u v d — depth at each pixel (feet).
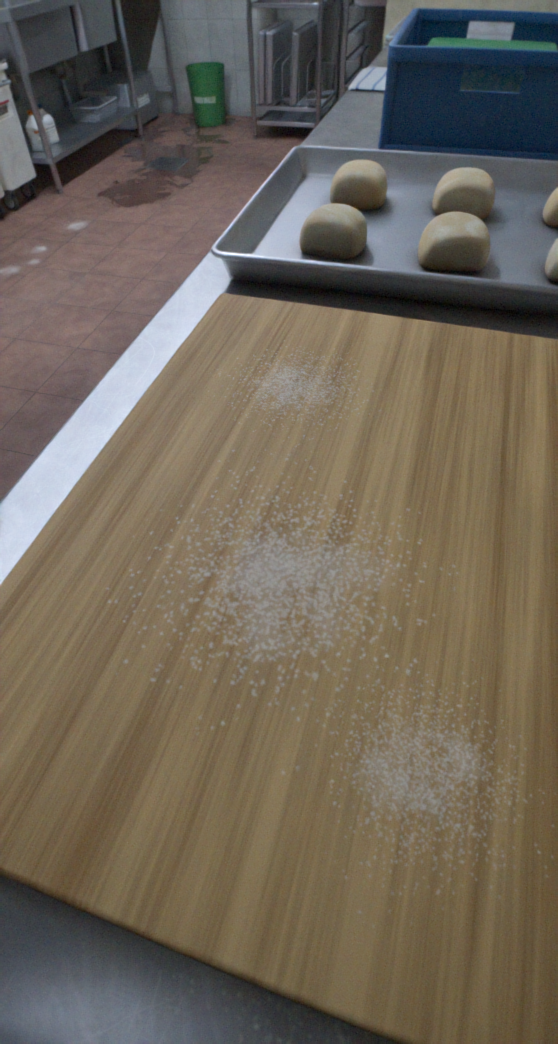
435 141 2.773
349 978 0.658
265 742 0.850
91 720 0.879
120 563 1.085
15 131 9.233
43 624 0.998
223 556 1.089
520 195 2.482
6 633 0.988
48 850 0.758
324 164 2.685
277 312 1.705
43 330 7.077
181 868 0.740
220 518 1.155
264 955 0.675
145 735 0.862
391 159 2.598
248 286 1.984
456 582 1.034
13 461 5.438
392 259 2.077
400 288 1.844
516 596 1.010
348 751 0.838
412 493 1.187
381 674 0.918
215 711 0.885
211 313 1.713
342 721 0.868
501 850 0.743
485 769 0.814
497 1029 0.622
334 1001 0.644
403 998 0.644
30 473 1.372
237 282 2.007
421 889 0.717
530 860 0.734
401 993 0.647
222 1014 0.695
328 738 0.851
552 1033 0.616
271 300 1.756
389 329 1.623
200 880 0.731
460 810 0.778
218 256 1.894
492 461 1.245
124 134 12.977
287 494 1.195
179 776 0.820
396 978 0.657
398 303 1.875
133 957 0.737
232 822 0.777
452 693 0.893
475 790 0.795
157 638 0.974
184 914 0.706
